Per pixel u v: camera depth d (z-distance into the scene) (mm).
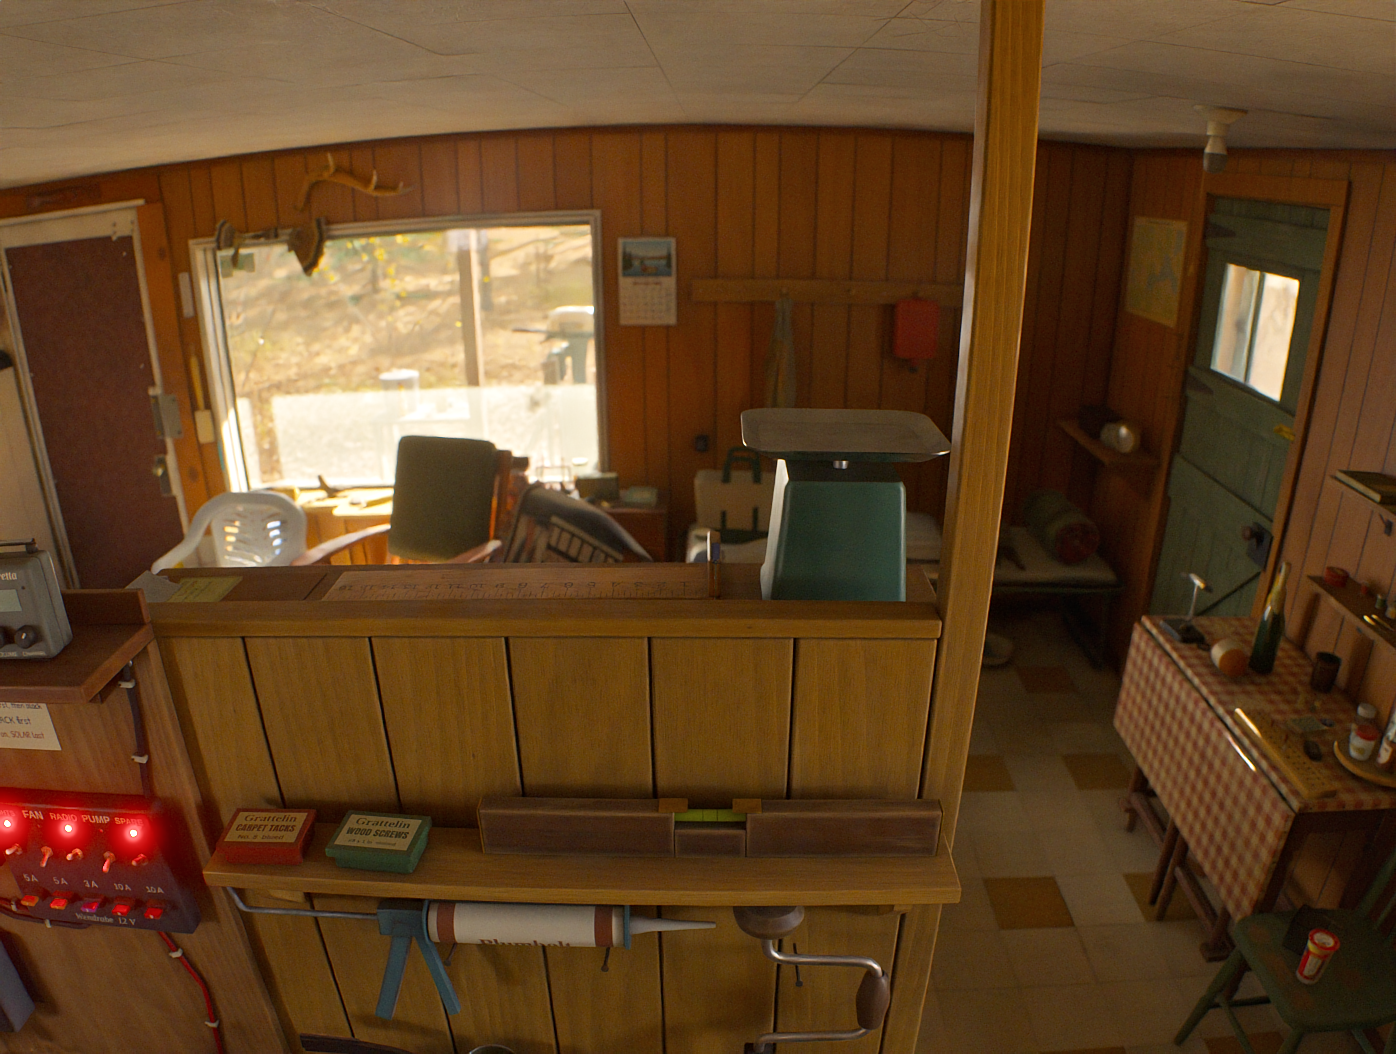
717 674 930
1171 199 3333
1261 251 2742
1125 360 3886
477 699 945
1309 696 2389
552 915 1014
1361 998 1818
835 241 3848
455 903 1022
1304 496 2606
